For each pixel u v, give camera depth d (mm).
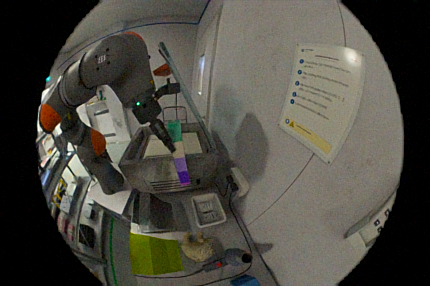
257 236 345
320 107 141
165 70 291
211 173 559
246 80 362
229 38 413
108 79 99
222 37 485
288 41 157
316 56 111
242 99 407
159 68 263
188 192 578
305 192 182
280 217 246
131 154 435
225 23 412
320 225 121
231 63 445
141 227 328
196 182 539
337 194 106
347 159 96
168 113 2224
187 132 775
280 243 220
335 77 93
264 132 314
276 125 266
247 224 428
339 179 108
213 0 496
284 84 216
